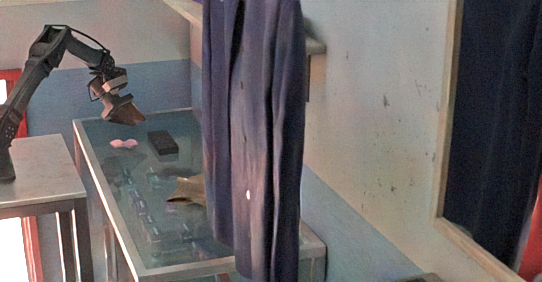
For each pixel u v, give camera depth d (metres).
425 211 1.388
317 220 1.861
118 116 2.437
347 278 1.734
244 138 1.374
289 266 1.306
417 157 1.394
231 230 1.602
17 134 2.691
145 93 2.808
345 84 1.641
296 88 1.183
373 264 1.605
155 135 2.436
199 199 2.013
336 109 1.696
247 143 1.377
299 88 1.186
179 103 2.868
